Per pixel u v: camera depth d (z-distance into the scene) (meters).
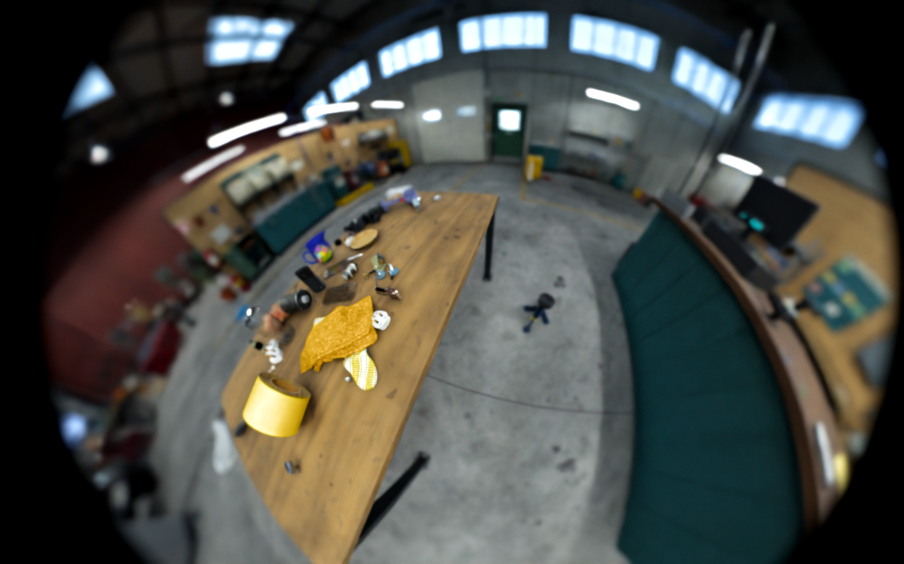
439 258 0.545
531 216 2.198
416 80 3.089
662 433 0.311
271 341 0.311
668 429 0.292
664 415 0.361
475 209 0.773
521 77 2.535
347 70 2.575
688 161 1.841
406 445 0.639
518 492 0.425
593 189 3.320
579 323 1.102
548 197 2.716
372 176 4.581
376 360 0.327
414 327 0.385
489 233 1.070
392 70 2.774
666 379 0.460
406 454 0.600
